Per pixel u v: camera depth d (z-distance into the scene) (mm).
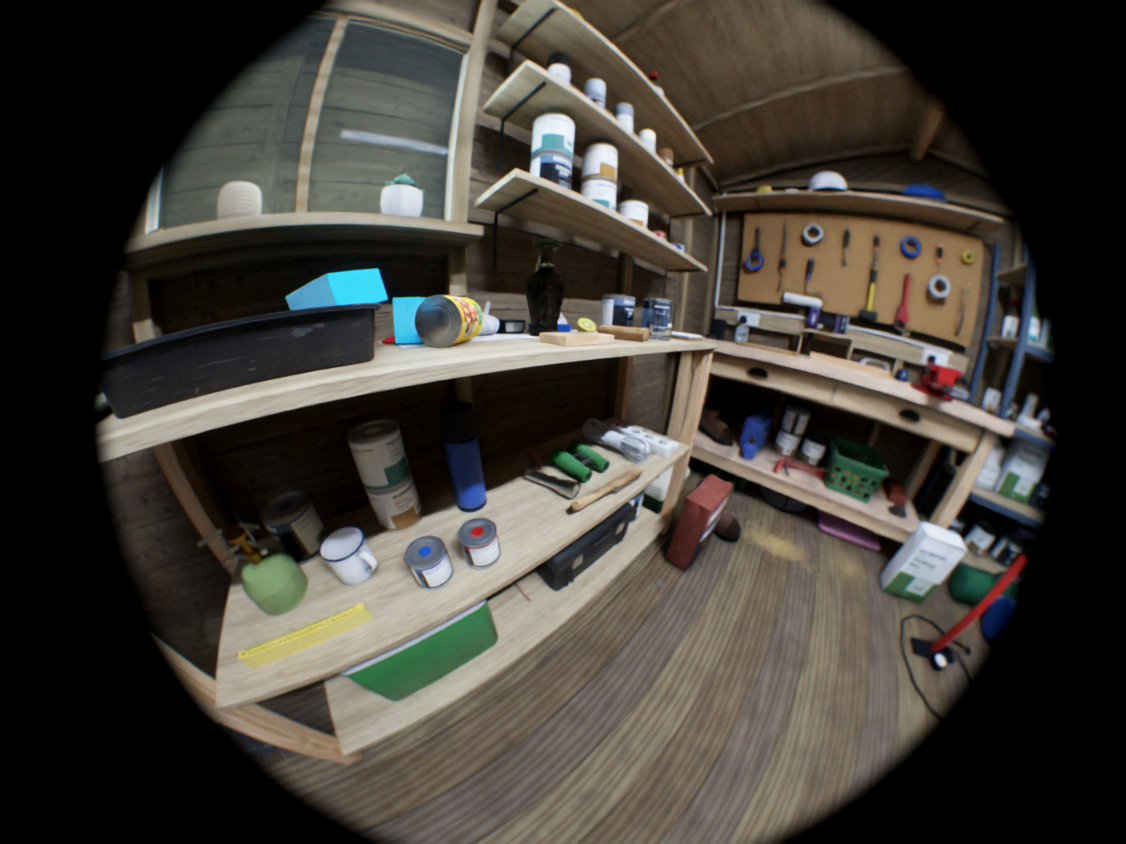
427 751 302
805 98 508
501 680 525
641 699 487
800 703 372
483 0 215
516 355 289
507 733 389
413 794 190
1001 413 344
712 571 906
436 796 203
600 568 845
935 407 528
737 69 482
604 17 343
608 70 435
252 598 195
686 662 578
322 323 186
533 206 519
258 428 346
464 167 450
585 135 522
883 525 752
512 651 550
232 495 309
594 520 569
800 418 1232
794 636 581
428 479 690
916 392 584
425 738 331
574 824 186
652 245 782
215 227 139
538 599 717
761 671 503
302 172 246
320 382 160
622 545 949
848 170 787
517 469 749
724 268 1588
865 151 631
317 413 439
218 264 198
